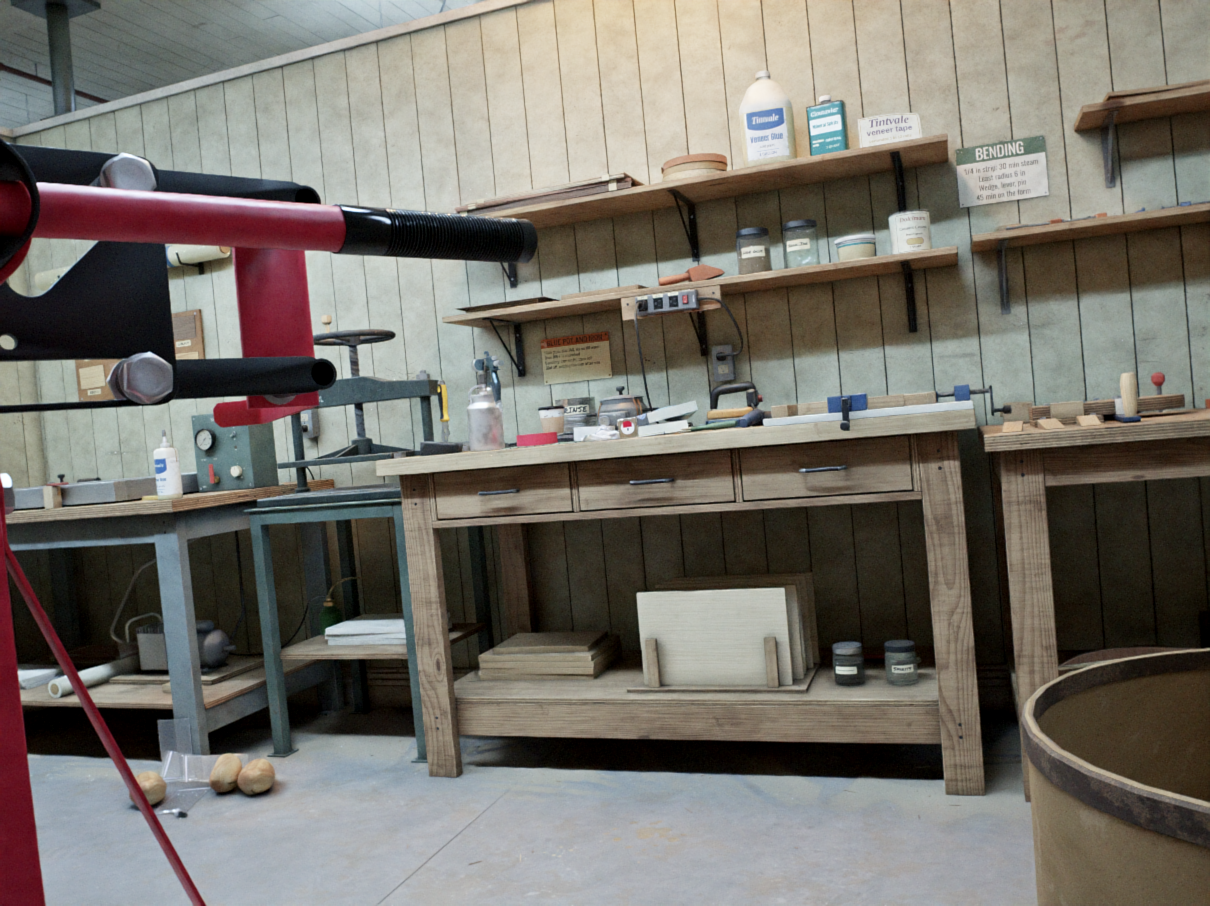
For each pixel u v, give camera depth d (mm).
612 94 3193
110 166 806
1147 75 2677
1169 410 2674
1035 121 2780
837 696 2445
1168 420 2071
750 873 2009
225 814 2613
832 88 2962
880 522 2985
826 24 2957
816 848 2095
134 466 3946
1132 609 2765
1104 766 949
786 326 3047
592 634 3025
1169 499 2718
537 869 2119
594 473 2559
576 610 3334
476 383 3414
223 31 5166
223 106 3706
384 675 3578
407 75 3439
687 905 1899
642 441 2459
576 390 3291
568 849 2208
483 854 2221
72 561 4087
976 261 2854
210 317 3777
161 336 843
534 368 3337
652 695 2612
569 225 3267
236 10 4937
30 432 4056
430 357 3468
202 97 3736
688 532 3189
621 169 3197
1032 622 2197
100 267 813
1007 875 1892
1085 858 708
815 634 2738
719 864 2063
